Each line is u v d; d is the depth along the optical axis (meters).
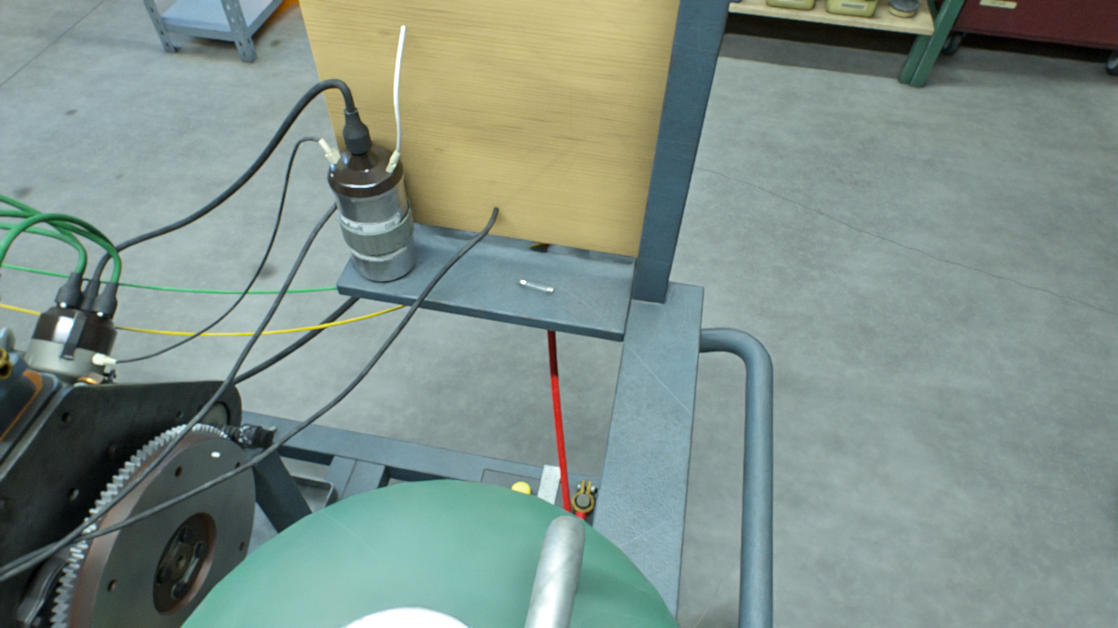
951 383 1.533
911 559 1.286
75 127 2.026
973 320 1.646
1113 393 1.526
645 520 0.506
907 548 1.299
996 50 2.400
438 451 1.177
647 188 0.578
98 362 0.699
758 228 1.825
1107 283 1.730
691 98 0.472
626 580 0.221
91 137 1.999
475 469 1.158
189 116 2.071
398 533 0.214
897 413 1.482
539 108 0.539
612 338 0.622
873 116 2.145
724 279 1.710
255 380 1.498
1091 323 1.648
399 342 1.570
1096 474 1.403
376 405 1.466
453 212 0.643
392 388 1.493
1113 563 1.290
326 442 1.183
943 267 1.752
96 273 0.728
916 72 2.213
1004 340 1.611
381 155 0.577
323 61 0.545
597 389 1.503
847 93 2.219
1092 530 1.329
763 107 2.162
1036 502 1.362
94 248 1.729
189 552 0.721
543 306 0.630
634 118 0.530
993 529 1.326
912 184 1.949
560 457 0.804
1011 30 2.192
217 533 0.757
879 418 1.473
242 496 0.797
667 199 0.542
